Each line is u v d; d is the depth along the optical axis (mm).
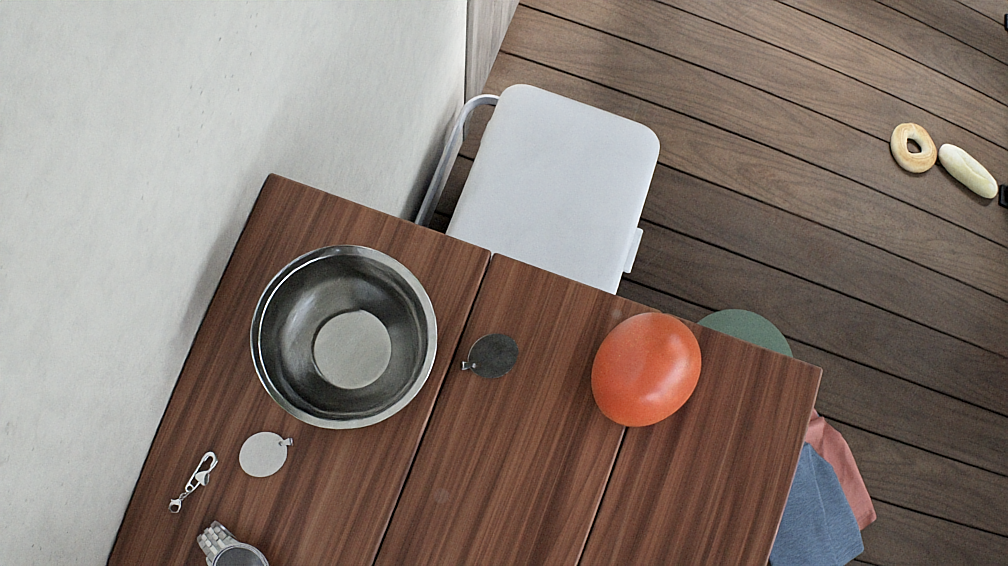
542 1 1684
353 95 767
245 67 507
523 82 1625
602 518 541
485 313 585
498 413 563
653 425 561
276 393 517
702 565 530
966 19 1707
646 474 550
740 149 1587
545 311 585
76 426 432
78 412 430
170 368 550
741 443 556
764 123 1605
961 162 1539
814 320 1481
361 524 539
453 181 1559
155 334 508
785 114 1613
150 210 447
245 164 566
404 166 1122
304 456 552
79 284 393
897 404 1429
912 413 1423
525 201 1186
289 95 603
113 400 473
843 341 1468
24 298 345
